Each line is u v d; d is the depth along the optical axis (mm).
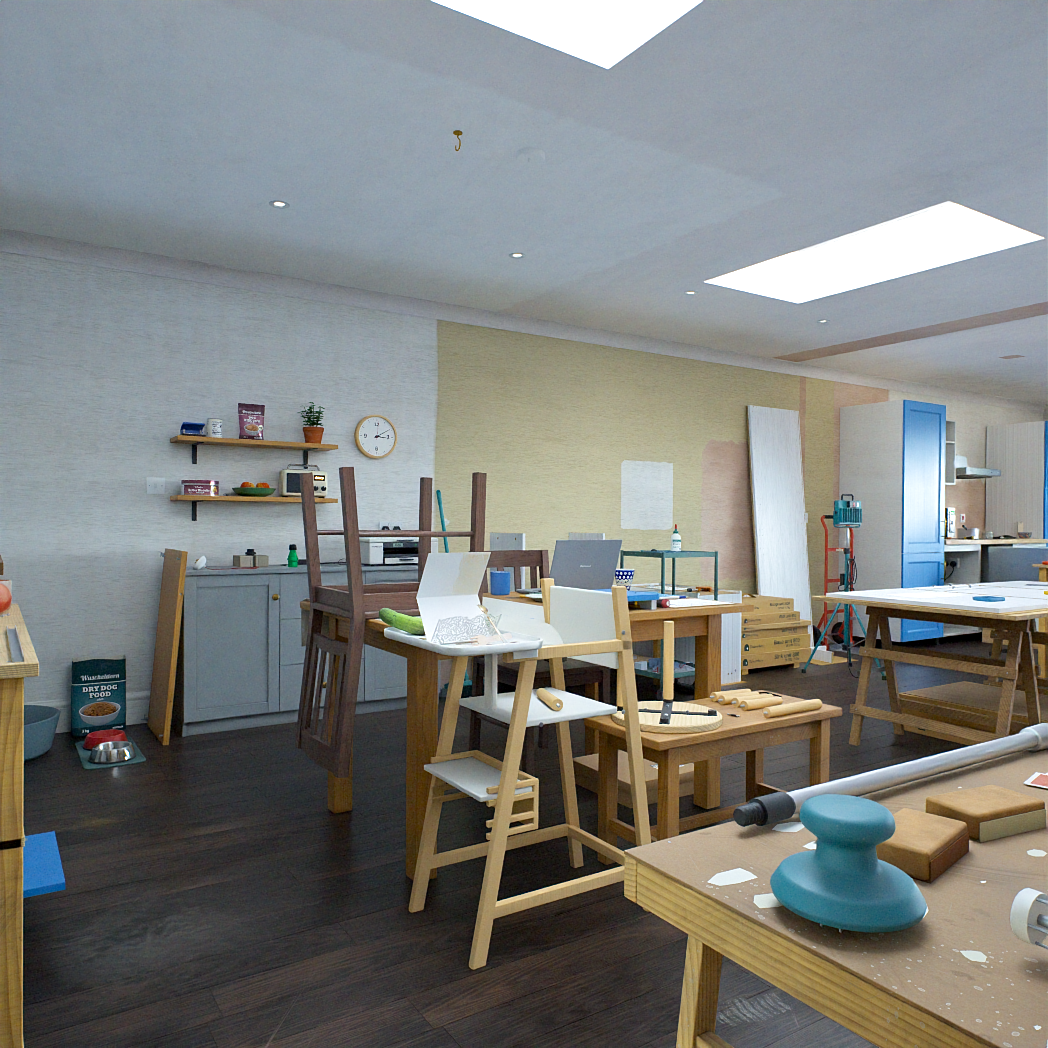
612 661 2197
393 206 3538
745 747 2487
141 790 3197
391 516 5007
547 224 3738
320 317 4754
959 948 601
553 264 4317
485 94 2604
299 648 4274
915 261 4406
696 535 6389
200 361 4401
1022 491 8317
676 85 2542
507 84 2544
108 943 2043
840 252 4794
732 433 6592
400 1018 1744
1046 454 8132
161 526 4305
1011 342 6074
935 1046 521
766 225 3730
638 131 2843
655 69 2454
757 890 694
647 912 2227
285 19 2222
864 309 5174
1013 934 622
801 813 657
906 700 4073
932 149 2963
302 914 2201
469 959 1981
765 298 4938
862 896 612
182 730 3988
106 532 4166
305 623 3082
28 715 3861
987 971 570
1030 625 3463
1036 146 2933
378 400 4953
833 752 3802
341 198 3454
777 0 2126
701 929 692
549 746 3868
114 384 4178
